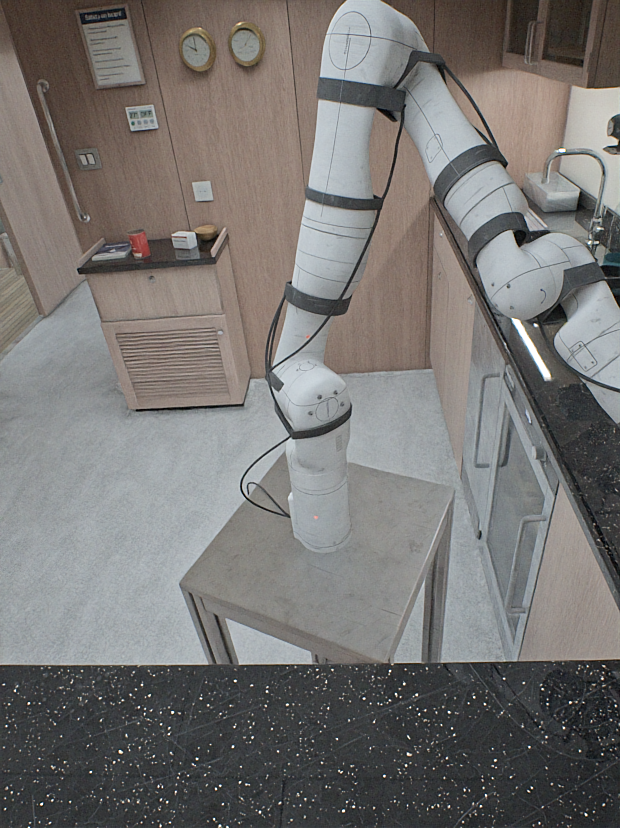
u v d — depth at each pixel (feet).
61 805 1.774
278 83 7.437
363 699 1.973
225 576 2.957
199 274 8.052
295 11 6.958
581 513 2.974
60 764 1.879
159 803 1.756
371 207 2.167
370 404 9.246
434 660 4.262
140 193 8.362
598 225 5.925
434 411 8.924
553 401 3.762
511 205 1.841
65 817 1.744
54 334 12.669
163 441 8.924
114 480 8.239
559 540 3.542
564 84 7.291
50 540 7.346
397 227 8.500
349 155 2.049
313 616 2.709
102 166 8.154
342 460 2.738
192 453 8.601
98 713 2.014
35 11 7.058
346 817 1.680
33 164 13.143
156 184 8.276
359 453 8.239
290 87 7.459
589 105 6.731
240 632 5.972
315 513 2.855
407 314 9.341
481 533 6.053
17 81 12.606
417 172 8.023
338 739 1.869
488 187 1.849
